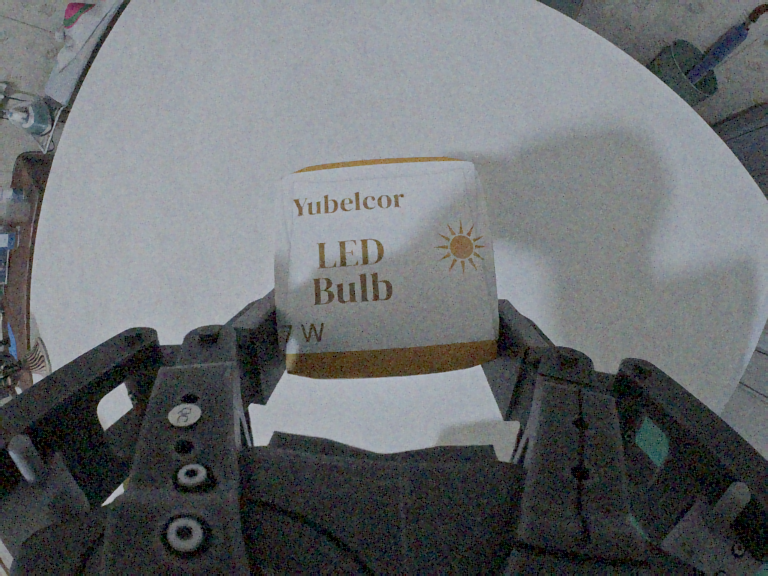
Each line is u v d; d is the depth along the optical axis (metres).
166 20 0.342
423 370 0.081
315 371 0.081
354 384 0.338
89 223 0.412
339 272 0.084
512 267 0.293
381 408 0.335
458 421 0.320
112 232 0.397
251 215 0.340
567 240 0.279
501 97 0.274
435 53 0.280
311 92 0.311
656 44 0.601
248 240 0.344
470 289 0.082
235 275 0.352
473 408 0.315
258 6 0.309
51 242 0.457
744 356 0.235
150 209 0.373
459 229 0.084
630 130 0.248
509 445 0.312
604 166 0.261
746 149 0.486
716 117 0.641
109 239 0.400
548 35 0.251
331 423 0.349
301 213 0.086
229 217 0.346
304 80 0.311
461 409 0.318
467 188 0.086
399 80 0.292
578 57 0.248
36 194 0.508
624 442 0.054
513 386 0.072
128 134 0.373
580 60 0.248
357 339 0.082
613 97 0.246
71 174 0.420
